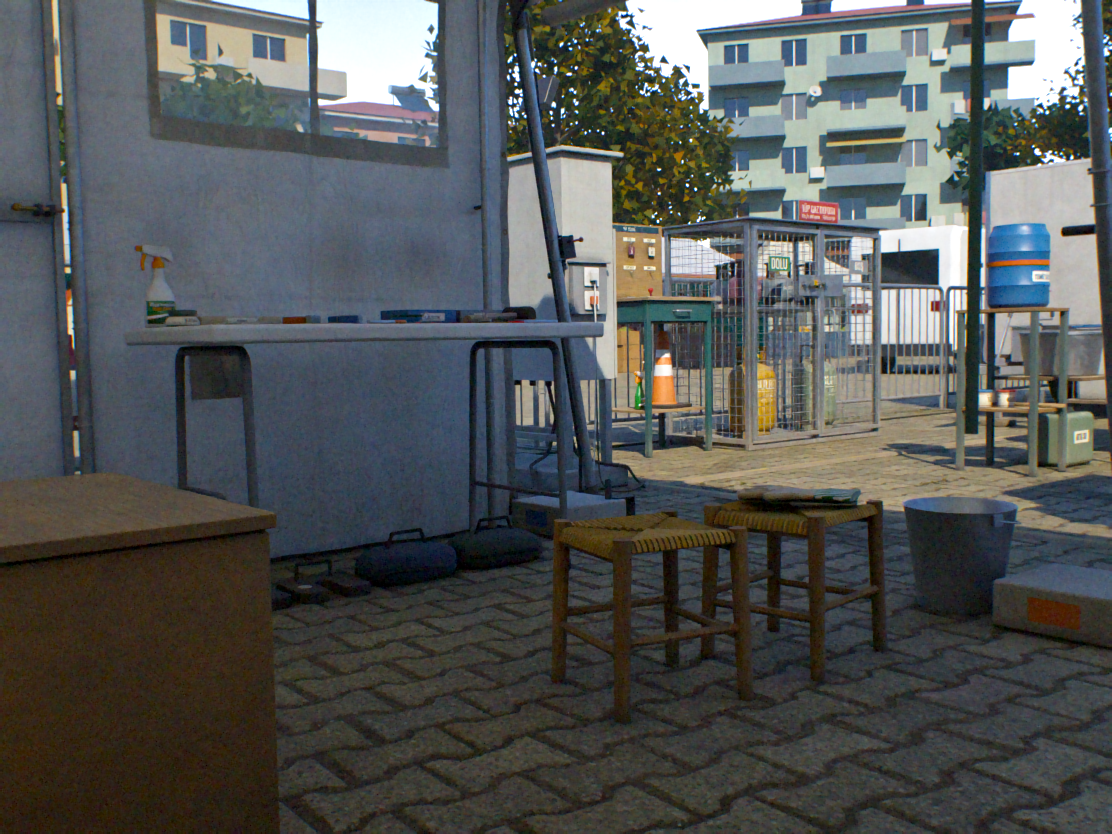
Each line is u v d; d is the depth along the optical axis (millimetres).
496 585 3161
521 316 3519
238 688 1393
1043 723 1977
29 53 2992
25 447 3032
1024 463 5860
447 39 3848
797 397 7501
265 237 3443
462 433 3950
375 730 2002
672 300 6456
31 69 2997
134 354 3201
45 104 3024
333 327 2773
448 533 4026
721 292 7133
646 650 2481
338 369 3634
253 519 1389
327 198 3591
